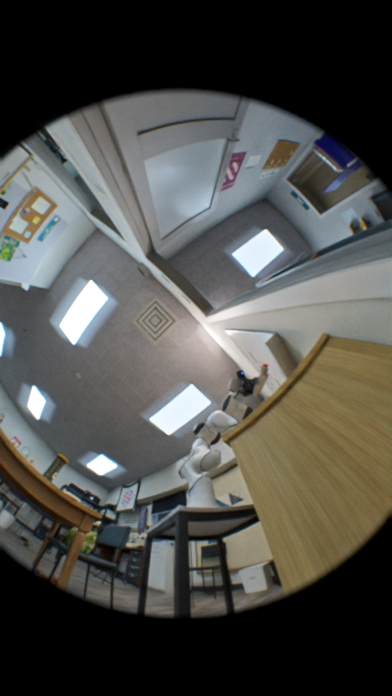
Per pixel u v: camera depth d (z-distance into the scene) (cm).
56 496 31.5
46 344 226.2
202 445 74.9
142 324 221.3
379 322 9.0
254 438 24.8
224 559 17.4
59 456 54.2
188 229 151.2
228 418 78.5
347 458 7.4
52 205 75.7
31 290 199.7
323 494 6.6
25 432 243.9
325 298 18.8
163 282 184.1
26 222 64.1
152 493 228.1
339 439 10.4
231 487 161.3
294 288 25.5
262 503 12.2
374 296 7.7
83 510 34.2
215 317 113.7
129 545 92.6
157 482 254.4
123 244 155.7
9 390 253.8
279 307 36.4
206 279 208.1
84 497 226.0
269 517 9.3
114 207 58.3
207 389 244.8
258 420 27.9
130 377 239.8
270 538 6.1
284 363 52.9
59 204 83.2
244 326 78.3
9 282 108.7
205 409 253.0
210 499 37.0
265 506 11.4
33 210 58.7
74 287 205.6
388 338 7.8
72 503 33.2
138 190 46.6
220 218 169.6
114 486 320.8
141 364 235.2
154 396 247.1
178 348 230.6
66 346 227.9
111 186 36.4
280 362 52.7
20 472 25.2
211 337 226.9
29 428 266.2
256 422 27.9
